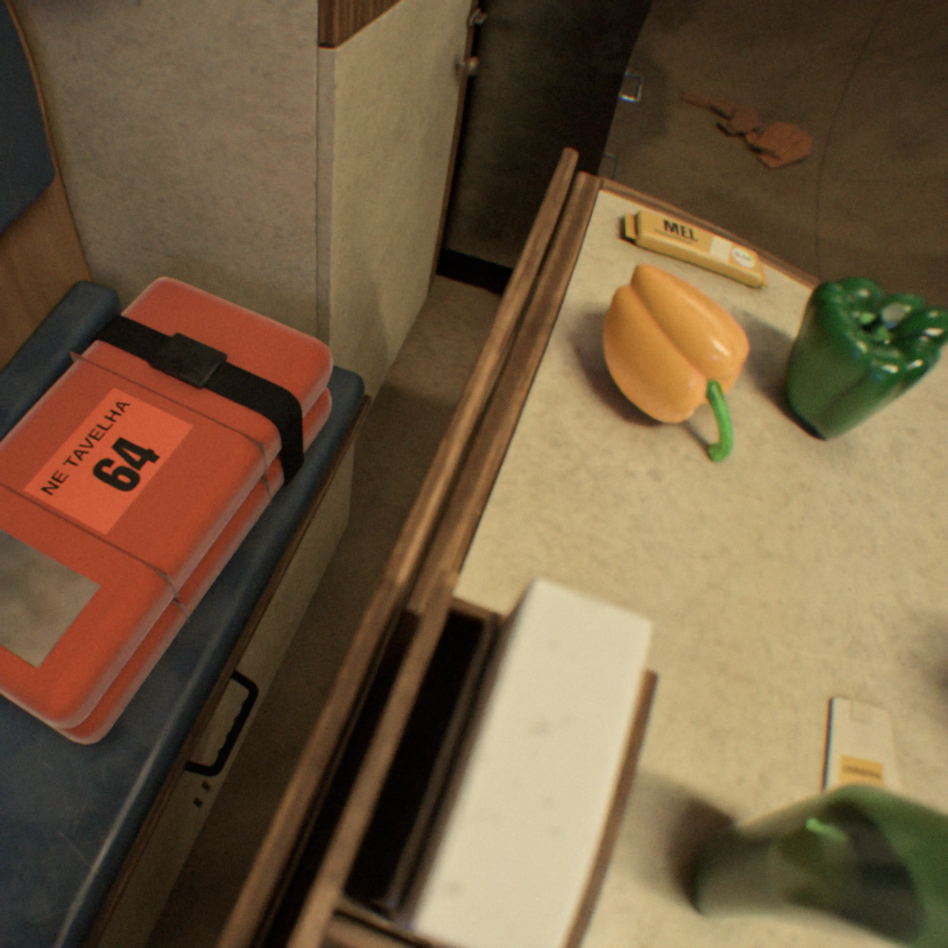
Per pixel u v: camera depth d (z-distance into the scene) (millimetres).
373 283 947
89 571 566
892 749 322
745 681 347
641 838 312
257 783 1040
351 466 1015
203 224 767
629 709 216
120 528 585
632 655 224
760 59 2171
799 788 319
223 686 697
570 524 387
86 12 553
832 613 364
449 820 203
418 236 1103
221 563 669
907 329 354
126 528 585
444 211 1227
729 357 350
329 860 239
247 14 509
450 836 199
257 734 1073
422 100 821
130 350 670
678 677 348
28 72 572
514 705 216
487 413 422
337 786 322
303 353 675
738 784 322
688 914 294
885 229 1738
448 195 1207
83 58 598
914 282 1633
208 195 727
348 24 515
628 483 400
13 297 797
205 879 978
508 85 1001
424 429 1340
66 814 593
